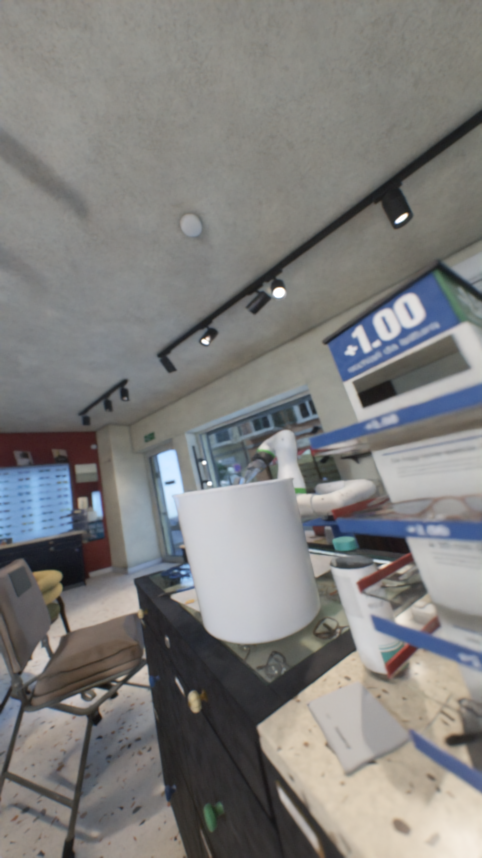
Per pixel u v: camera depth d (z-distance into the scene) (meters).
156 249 1.470
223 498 0.501
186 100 0.935
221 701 0.395
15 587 1.062
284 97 0.966
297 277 1.839
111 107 0.923
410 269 1.935
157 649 0.752
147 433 4.244
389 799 0.220
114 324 2.017
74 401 3.279
